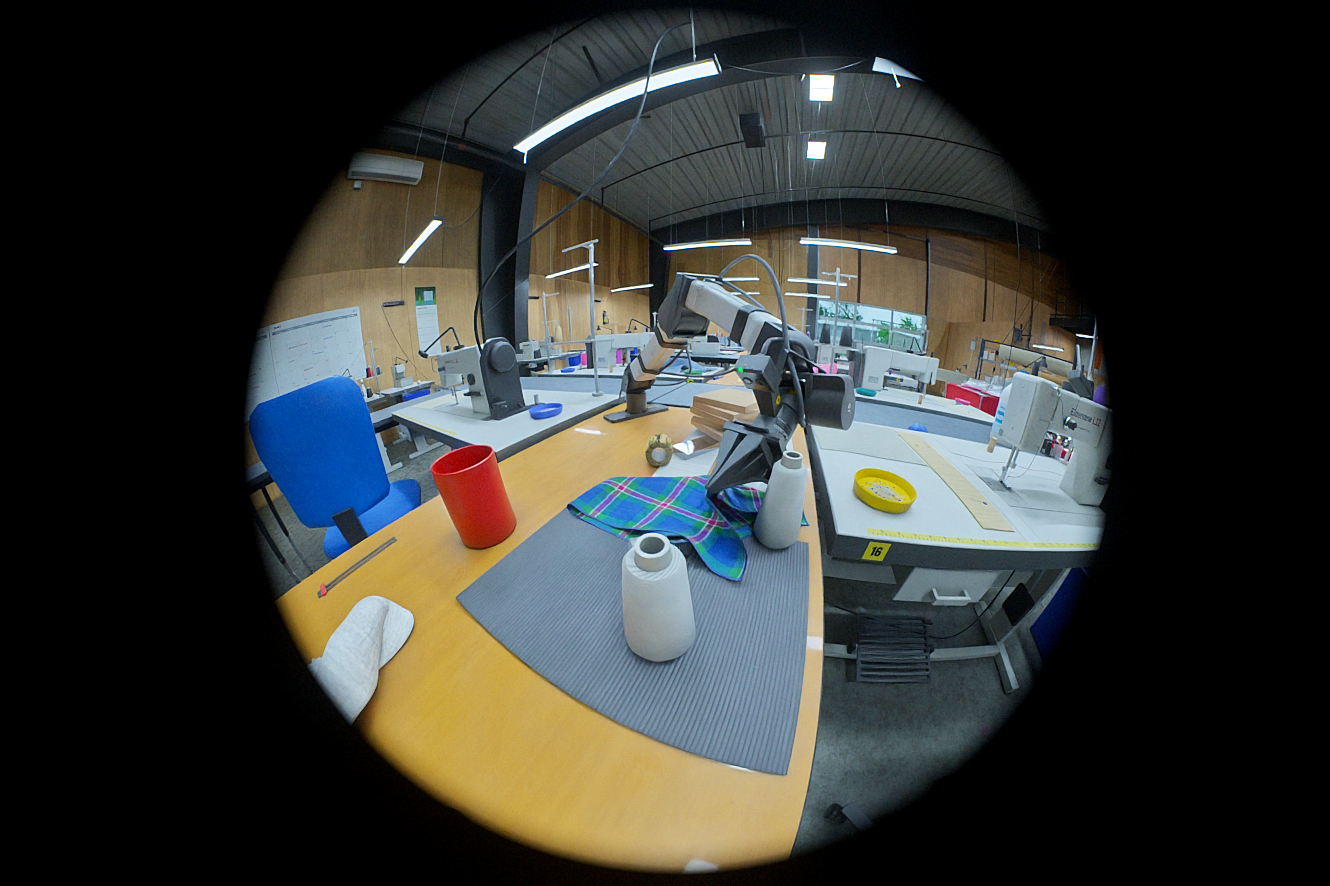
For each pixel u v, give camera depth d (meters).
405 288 2.179
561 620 0.192
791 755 0.090
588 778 0.078
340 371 1.615
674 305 0.452
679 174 4.516
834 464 0.434
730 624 0.195
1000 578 0.439
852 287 6.473
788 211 6.032
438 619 0.163
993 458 0.417
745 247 7.237
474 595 0.197
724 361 2.893
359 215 1.124
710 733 0.111
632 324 7.991
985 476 0.345
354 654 0.071
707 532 0.306
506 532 0.286
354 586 0.150
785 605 0.208
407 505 0.692
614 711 0.124
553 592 0.219
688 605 0.157
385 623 0.124
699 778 0.083
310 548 0.665
